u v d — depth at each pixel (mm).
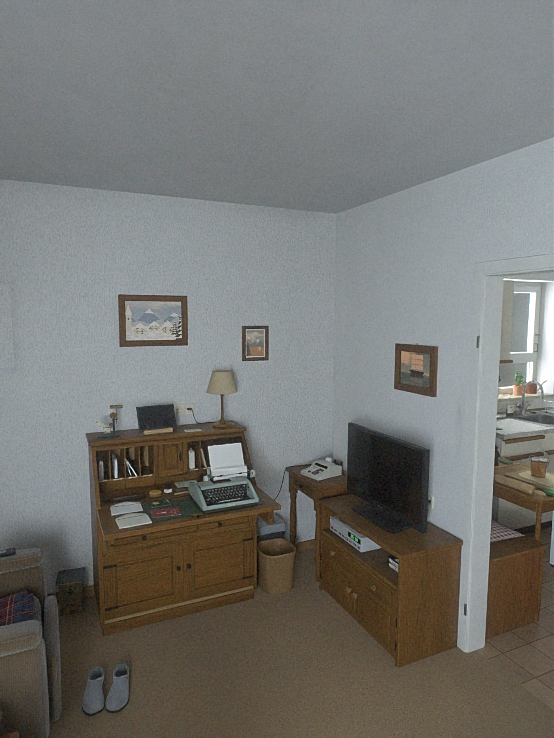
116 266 3115
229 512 2693
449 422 2757
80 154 2377
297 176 2738
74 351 3062
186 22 1306
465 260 2603
